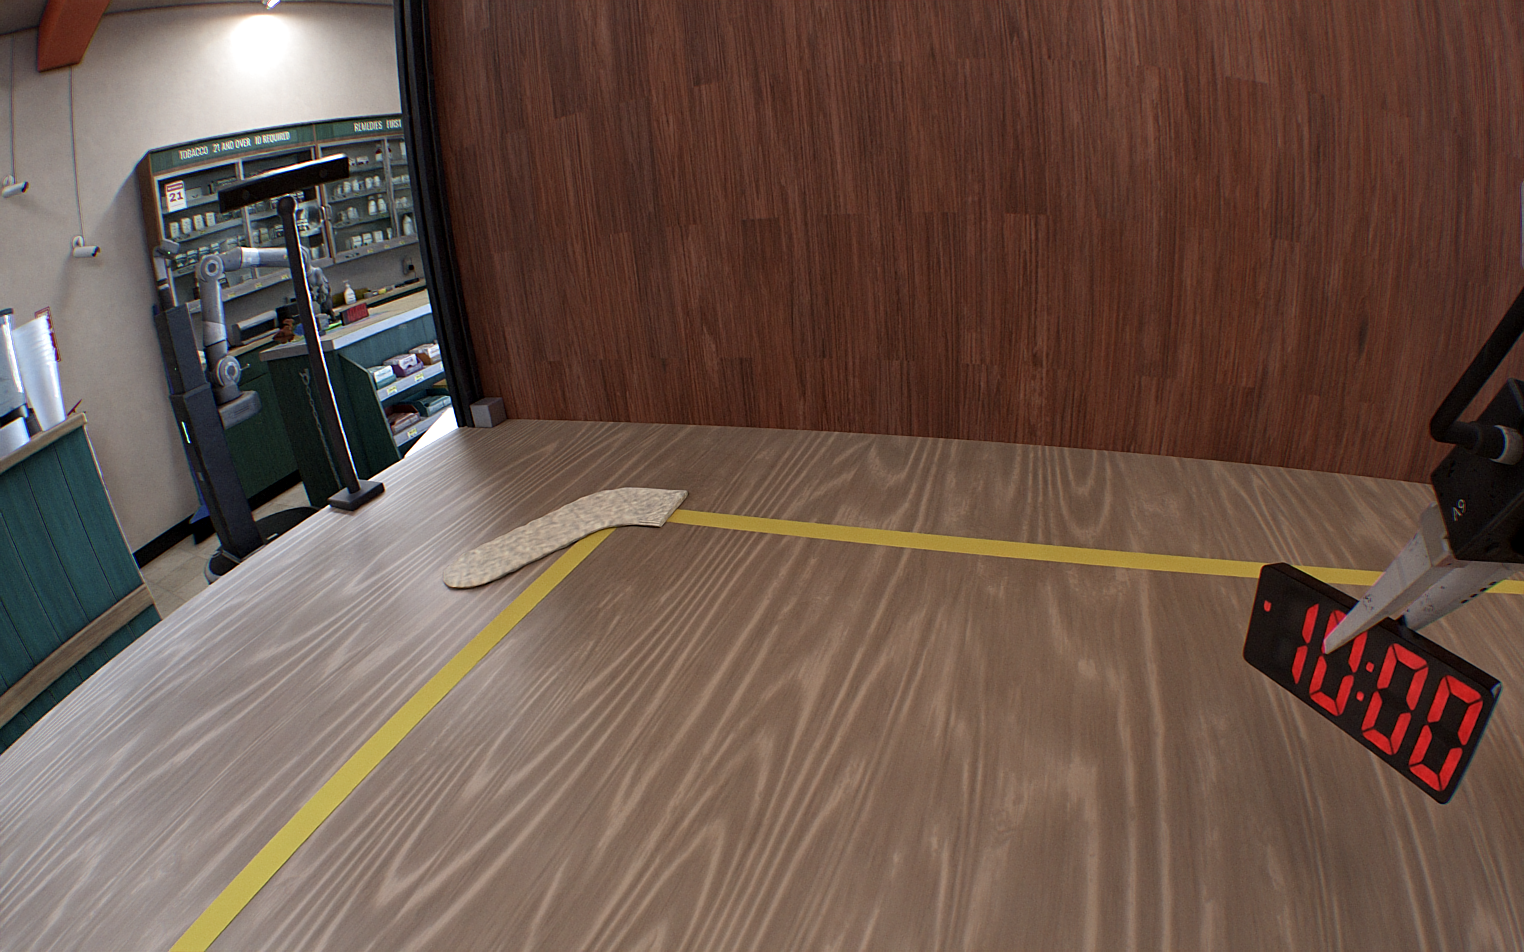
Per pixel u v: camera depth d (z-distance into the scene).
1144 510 0.547
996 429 0.707
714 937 0.251
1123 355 0.618
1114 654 0.388
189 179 2.442
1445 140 0.351
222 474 1.778
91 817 0.255
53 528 0.743
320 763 0.344
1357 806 0.231
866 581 0.499
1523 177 0.306
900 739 0.353
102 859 0.227
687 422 0.846
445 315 0.864
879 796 0.319
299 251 0.600
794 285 0.717
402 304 2.499
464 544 0.607
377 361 2.154
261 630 0.483
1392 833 0.206
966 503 0.594
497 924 0.254
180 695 0.393
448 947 0.239
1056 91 0.526
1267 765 0.278
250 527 1.905
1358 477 0.548
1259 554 0.458
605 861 0.291
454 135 0.772
